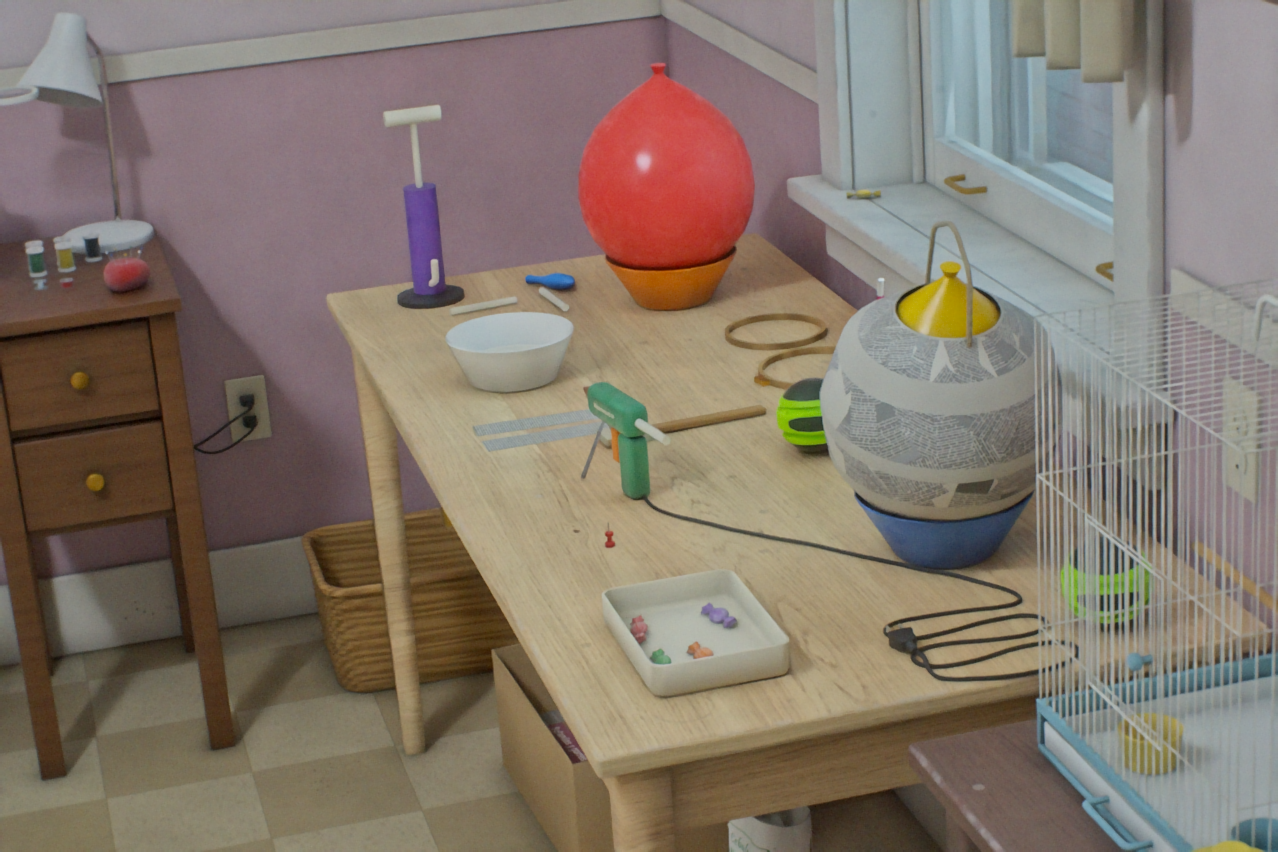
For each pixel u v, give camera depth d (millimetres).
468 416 3159
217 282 4261
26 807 3855
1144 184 2556
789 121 3739
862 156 3480
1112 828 2002
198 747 4012
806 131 3668
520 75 4290
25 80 3881
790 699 2338
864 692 2341
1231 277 2445
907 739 2384
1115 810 2040
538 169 4351
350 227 4293
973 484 2490
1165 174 2550
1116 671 2375
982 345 2472
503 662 3821
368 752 3954
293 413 4371
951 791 2129
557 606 2579
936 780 2154
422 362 3381
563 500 2861
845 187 3494
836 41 3423
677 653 2444
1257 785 2073
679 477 2904
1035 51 2548
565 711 2365
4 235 4138
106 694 4225
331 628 4132
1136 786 2087
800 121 3688
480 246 4367
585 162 3467
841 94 3449
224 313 4281
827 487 2842
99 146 4135
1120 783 2017
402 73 4233
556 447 3029
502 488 2911
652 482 2895
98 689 4246
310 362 4350
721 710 2326
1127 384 2651
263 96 4182
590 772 3447
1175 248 2555
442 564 4409
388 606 3842
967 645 2421
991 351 2473
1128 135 2574
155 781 3909
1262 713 2195
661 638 2480
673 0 4225
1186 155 2498
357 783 3857
